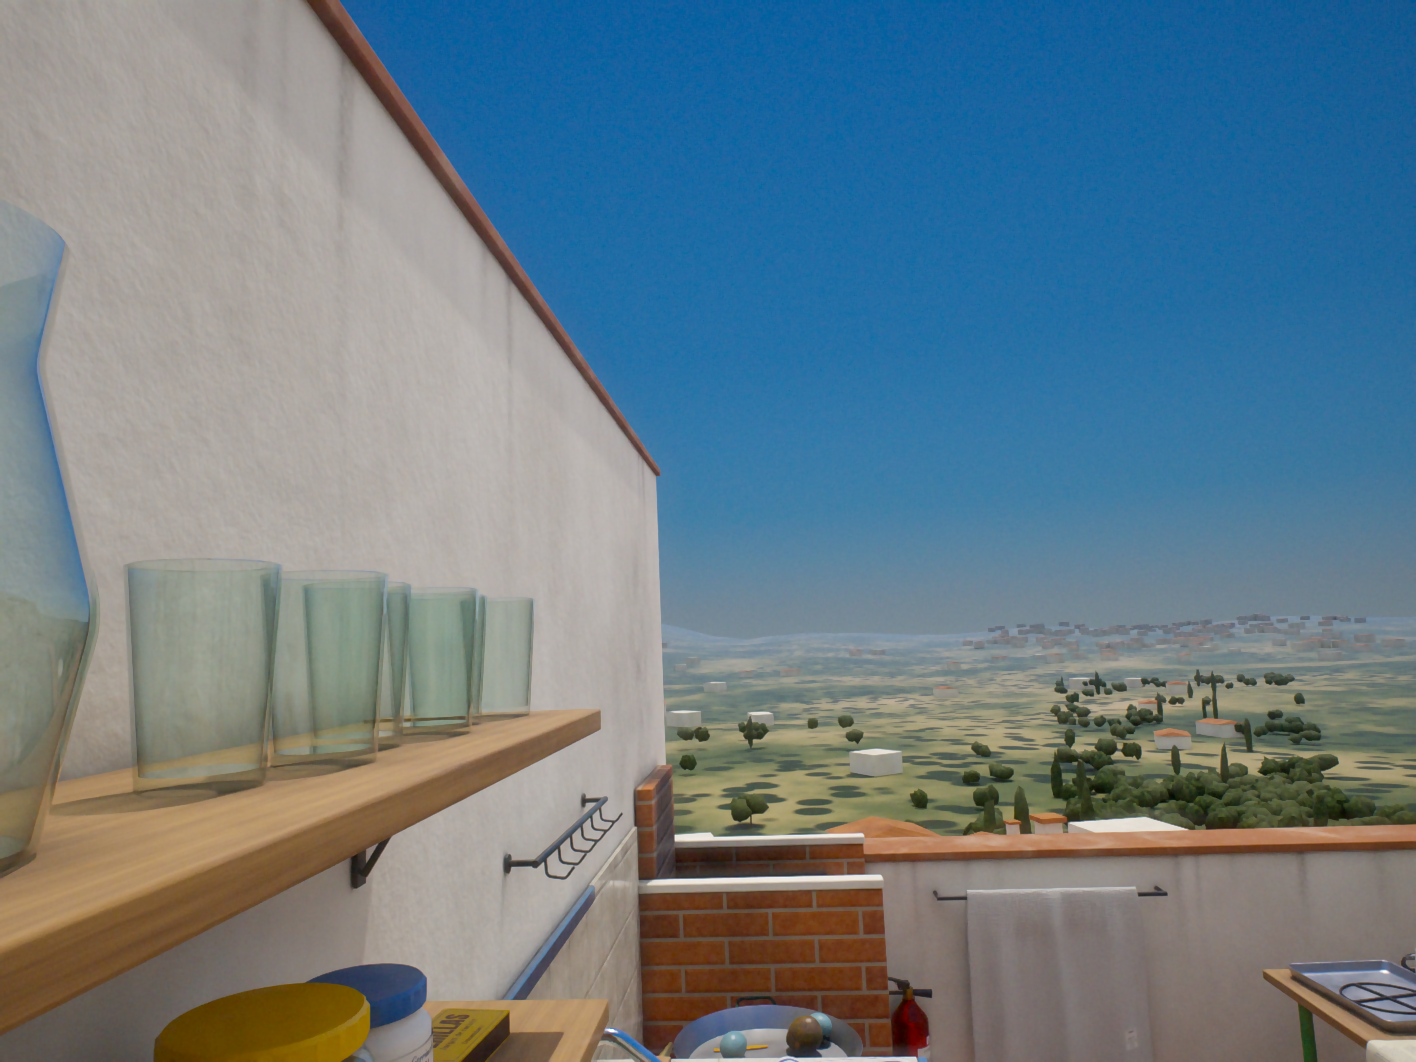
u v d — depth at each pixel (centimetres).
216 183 71.2
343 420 90.7
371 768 52.7
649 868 252.3
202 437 67.9
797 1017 230.2
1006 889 289.4
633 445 286.5
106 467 57.9
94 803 43.5
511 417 150.6
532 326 167.3
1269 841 293.5
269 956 73.4
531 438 162.8
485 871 126.8
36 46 53.9
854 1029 240.2
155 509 62.3
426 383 113.5
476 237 136.5
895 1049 284.2
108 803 43.3
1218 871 291.9
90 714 55.6
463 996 116.0
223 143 72.4
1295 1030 285.3
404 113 106.5
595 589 214.4
